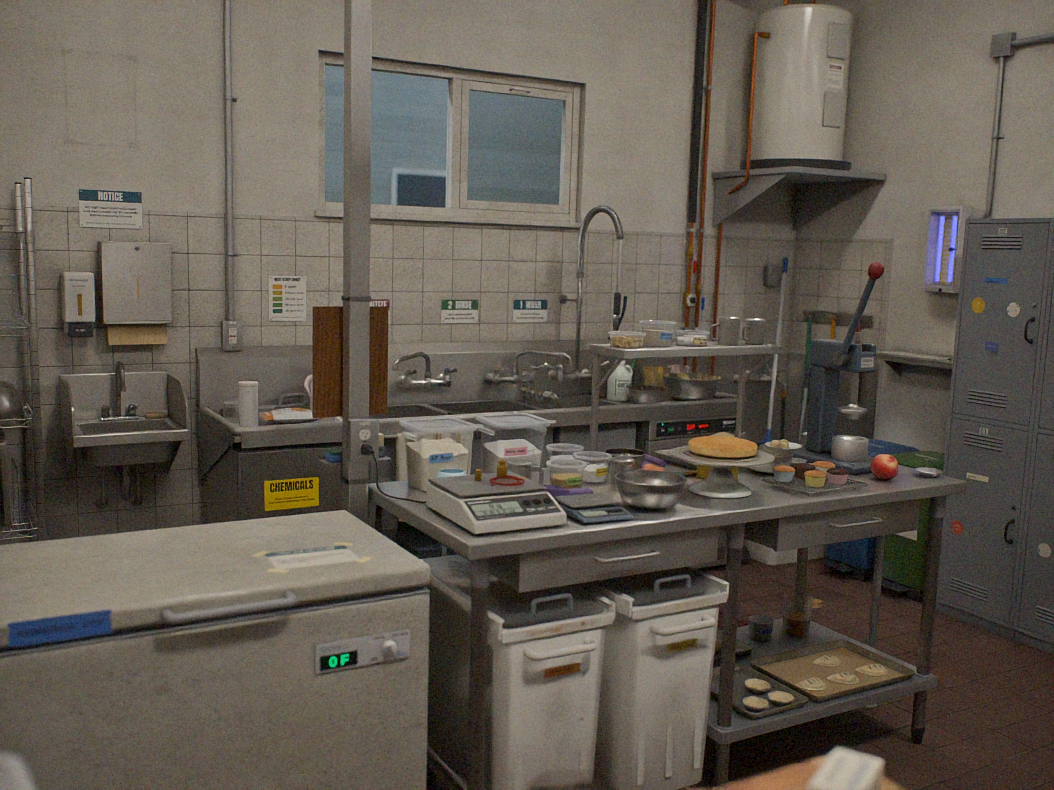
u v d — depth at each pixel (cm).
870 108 559.0
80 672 209.7
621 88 537.1
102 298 418.2
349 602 237.2
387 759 247.7
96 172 419.3
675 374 545.9
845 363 346.6
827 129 535.3
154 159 429.5
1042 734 360.3
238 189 448.1
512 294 522.2
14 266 409.4
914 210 537.3
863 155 564.6
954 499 471.2
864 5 559.2
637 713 283.4
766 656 353.6
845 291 580.2
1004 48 484.2
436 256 498.7
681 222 568.3
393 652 241.4
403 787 251.0
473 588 255.7
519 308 524.9
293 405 457.6
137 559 243.0
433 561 308.8
